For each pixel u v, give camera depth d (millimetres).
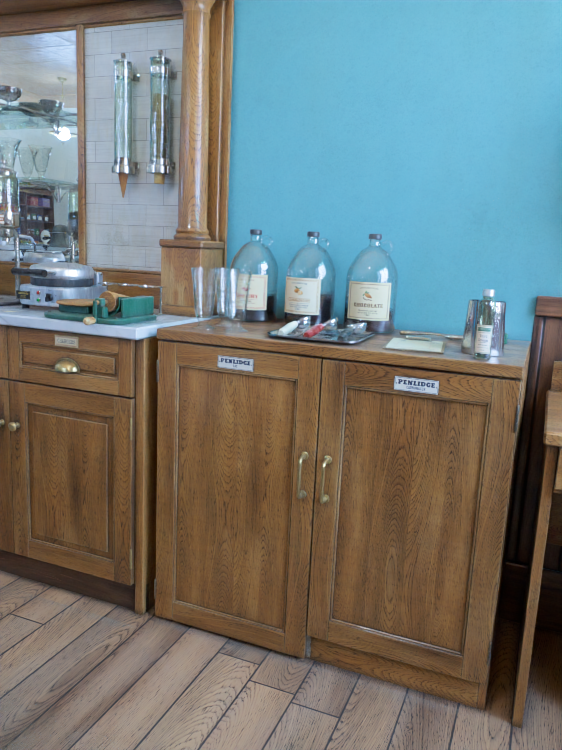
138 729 1571
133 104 2322
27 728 1557
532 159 1898
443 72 1953
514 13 1857
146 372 1913
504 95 1900
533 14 1839
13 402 2092
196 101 2106
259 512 1842
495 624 1783
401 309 2112
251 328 1961
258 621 1900
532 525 2056
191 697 1691
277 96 2159
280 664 1842
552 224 1904
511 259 1962
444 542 1649
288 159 2179
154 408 1975
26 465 2115
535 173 1900
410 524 1676
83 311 1975
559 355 1949
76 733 1549
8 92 2353
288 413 1759
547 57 1843
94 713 1617
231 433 1837
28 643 1883
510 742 1587
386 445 1668
